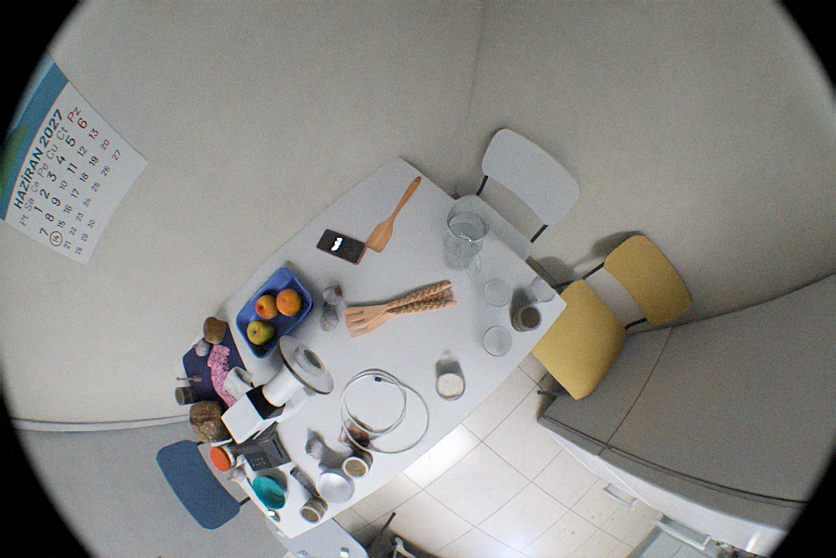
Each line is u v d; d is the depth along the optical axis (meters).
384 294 0.678
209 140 0.340
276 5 0.218
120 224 0.248
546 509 0.984
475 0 0.452
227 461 0.407
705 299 0.560
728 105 0.199
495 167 0.927
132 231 0.285
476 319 0.658
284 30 0.276
